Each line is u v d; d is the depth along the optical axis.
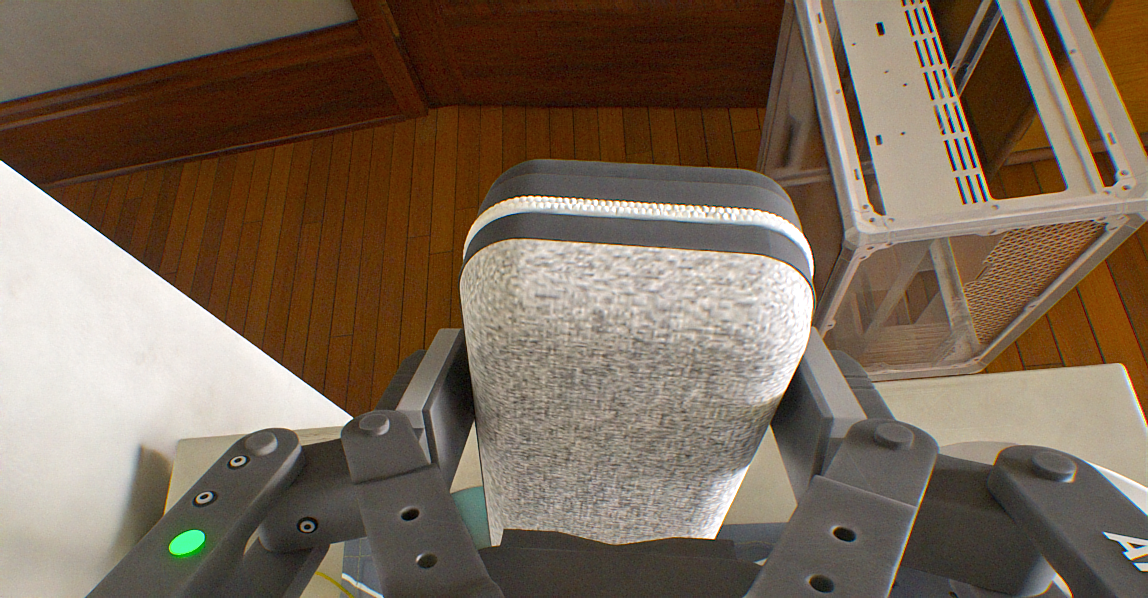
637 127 1.454
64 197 1.850
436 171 1.549
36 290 0.332
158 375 0.410
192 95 1.569
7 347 0.315
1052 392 0.277
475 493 0.315
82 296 0.359
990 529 0.091
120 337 0.383
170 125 1.659
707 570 0.079
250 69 1.500
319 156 1.663
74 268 0.356
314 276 1.522
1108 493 0.084
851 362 0.126
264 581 0.109
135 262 0.399
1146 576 0.072
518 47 1.388
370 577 0.319
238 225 1.643
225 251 1.621
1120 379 0.273
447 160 1.554
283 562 0.112
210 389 0.457
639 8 1.235
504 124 1.552
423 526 0.081
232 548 0.092
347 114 1.623
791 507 0.286
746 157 1.358
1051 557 0.080
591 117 1.496
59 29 1.425
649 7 1.228
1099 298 1.093
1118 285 1.094
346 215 1.567
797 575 0.070
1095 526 0.079
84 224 0.364
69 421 0.345
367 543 0.326
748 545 0.283
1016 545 0.090
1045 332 1.094
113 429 0.372
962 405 0.284
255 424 0.506
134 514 0.382
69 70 1.526
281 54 1.464
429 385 0.124
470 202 1.491
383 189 1.569
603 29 1.294
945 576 0.098
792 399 0.123
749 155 1.358
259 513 0.098
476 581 0.073
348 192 1.593
